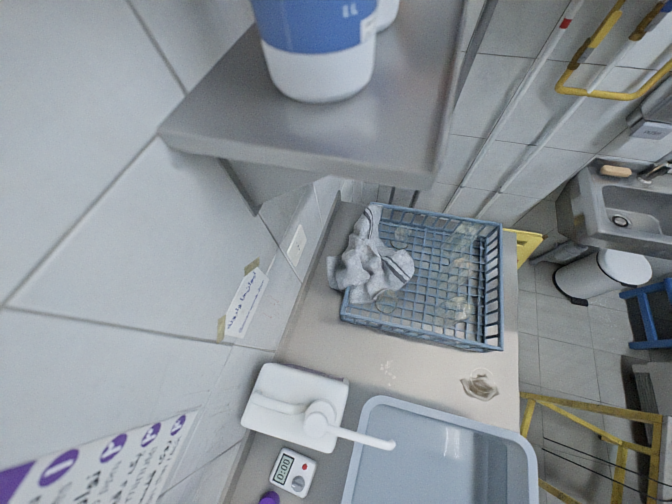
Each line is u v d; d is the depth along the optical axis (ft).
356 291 2.402
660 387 3.950
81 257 0.556
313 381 1.522
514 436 1.570
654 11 1.969
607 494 3.961
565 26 2.136
